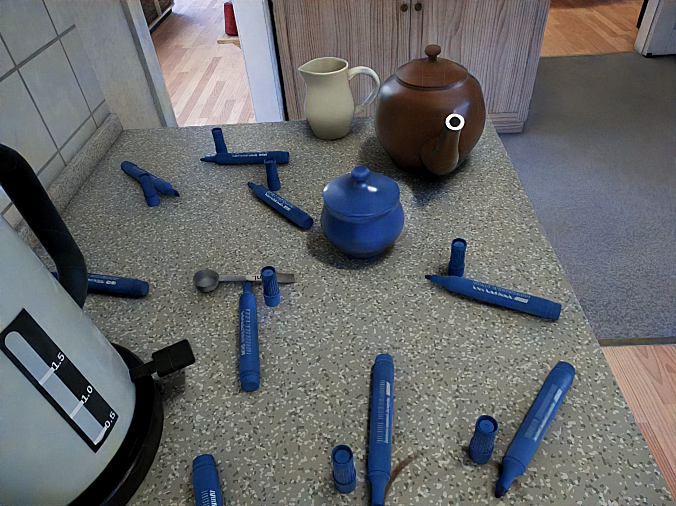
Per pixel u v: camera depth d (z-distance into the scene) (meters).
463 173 0.630
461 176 0.625
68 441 0.296
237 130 0.760
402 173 0.639
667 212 1.997
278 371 0.416
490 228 0.543
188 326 0.460
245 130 0.759
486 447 0.331
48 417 0.282
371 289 0.483
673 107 2.679
